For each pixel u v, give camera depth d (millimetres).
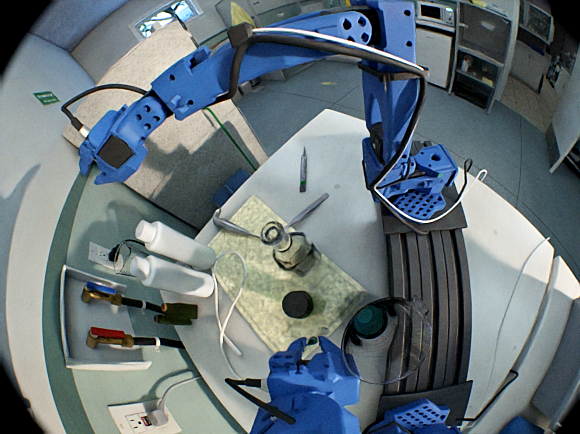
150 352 251
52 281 128
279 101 2356
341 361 119
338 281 279
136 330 265
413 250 230
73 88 468
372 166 180
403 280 219
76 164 364
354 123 414
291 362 115
